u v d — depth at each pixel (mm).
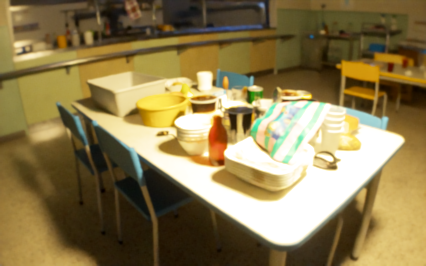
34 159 2378
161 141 1089
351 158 907
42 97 2943
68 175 2119
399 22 4489
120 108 1341
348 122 1050
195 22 8524
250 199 731
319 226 631
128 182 1314
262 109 990
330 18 5493
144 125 1254
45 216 1637
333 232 1469
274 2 4996
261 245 1416
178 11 9214
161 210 1118
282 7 5132
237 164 778
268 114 918
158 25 6374
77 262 1303
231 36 4516
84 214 1673
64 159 2376
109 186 1977
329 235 1451
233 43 4582
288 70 5690
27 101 2841
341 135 984
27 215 1635
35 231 1499
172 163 925
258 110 1003
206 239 1480
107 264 1304
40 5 4656
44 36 4877
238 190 772
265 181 716
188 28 9056
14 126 2806
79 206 1749
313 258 1310
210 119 1005
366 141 1022
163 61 3853
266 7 6607
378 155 915
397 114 3181
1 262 1245
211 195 754
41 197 1830
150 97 1343
